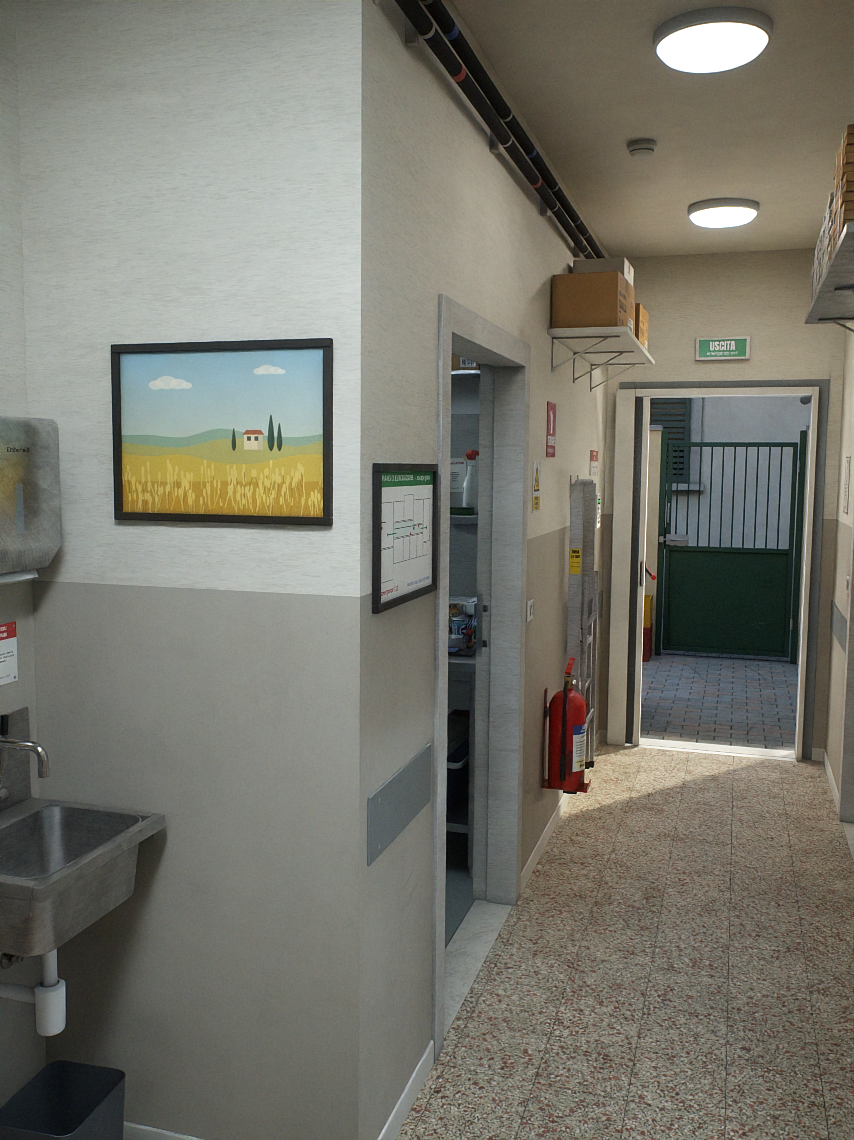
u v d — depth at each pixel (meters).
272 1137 2.352
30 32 2.278
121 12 2.207
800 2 2.639
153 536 2.301
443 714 2.784
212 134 2.169
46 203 2.306
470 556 6.334
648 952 3.502
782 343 5.680
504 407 3.696
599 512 5.621
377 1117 2.408
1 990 2.209
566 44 2.916
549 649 4.427
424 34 2.295
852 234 2.304
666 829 4.692
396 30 2.251
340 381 2.133
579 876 4.145
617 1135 2.544
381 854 2.364
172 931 2.382
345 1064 2.277
